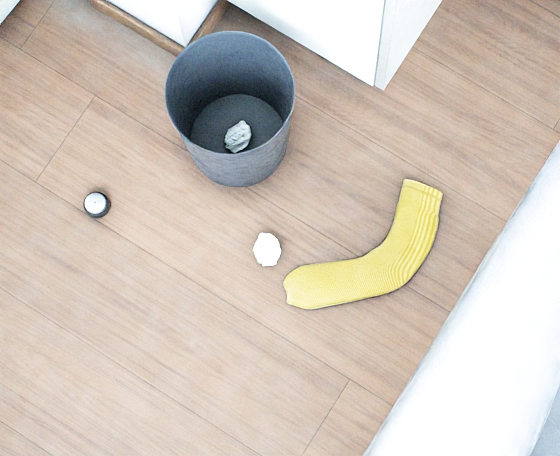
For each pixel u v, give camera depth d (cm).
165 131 252.0
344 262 244.7
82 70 254.9
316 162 250.1
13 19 257.4
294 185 249.3
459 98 252.3
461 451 168.7
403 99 252.5
